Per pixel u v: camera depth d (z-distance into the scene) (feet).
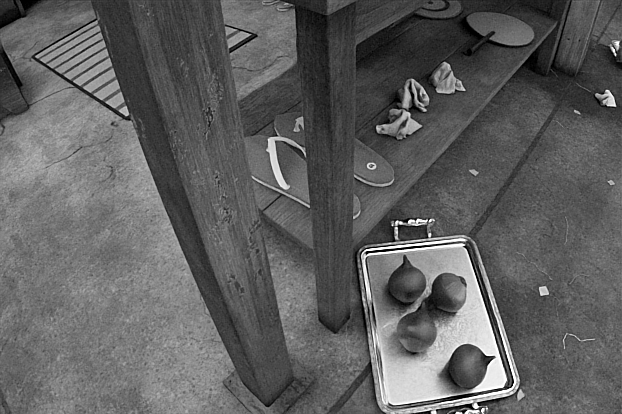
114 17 0.831
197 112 1.027
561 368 2.354
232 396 2.403
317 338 2.628
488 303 2.670
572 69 4.374
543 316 2.597
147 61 0.855
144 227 3.287
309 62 1.425
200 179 1.141
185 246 1.451
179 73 0.932
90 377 2.482
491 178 3.430
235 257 1.427
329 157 1.653
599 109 4.019
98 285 2.945
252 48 5.034
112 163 3.820
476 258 2.890
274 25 5.419
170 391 2.427
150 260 3.075
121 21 0.816
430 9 4.027
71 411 2.332
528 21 3.919
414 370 2.444
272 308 1.795
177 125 0.998
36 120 4.440
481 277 2.792
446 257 2.953
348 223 2.025
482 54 3.472
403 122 2.731
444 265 2.912
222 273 1.411
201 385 2.451
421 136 2.784
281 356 2.106
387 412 2.257
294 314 2.745
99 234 3.263
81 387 2.437
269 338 1.906
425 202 3.299
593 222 3.065
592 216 3.105
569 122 3.885
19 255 3.156
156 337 2.667
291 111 3.027
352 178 1.850
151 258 3.087
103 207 3.456
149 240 3.199
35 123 4.401
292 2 1.160
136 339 2.659
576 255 2.881
